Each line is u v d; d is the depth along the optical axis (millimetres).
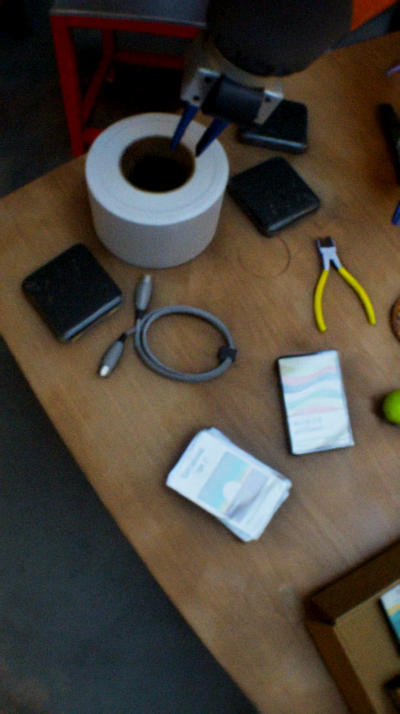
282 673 495
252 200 647
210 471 531
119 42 1802
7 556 1237
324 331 621
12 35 1799
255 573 531
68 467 1323
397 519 557
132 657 1179
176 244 580
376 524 554
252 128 685
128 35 1818
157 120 573
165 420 577
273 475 534
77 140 1417
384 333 626
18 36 1790
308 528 549
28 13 1849
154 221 531
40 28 1816
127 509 544
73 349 594
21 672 1138
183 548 535
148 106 1699
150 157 601
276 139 683
